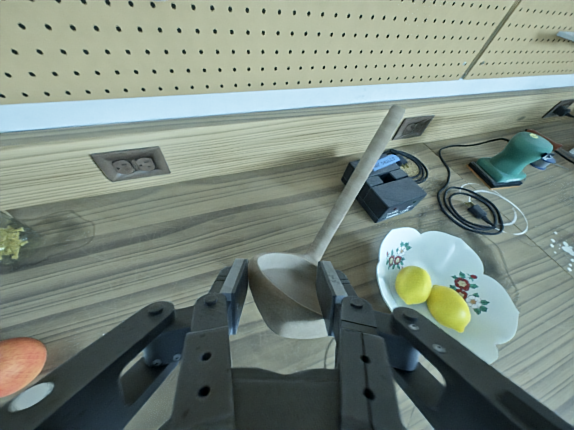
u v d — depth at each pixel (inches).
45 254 14.41
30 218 15.77
